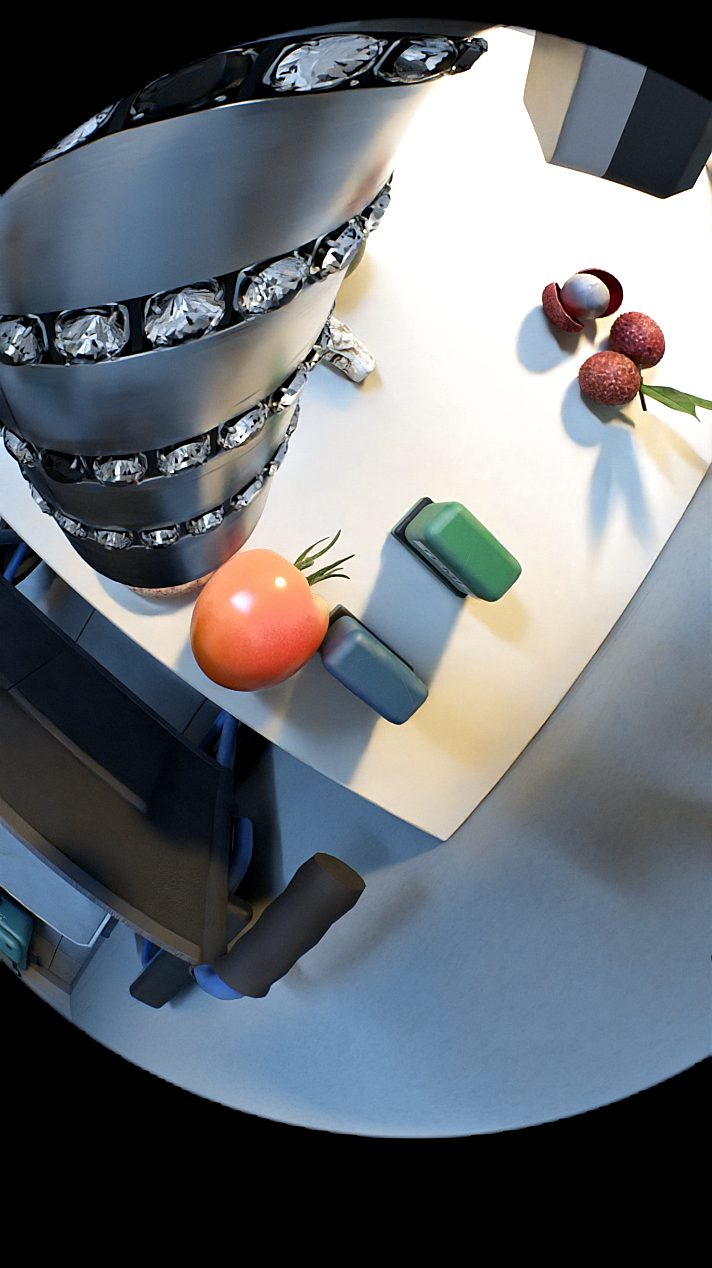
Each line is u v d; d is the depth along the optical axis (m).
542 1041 0.151
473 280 0.294
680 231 0.329
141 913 0.256
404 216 0.279
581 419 0.318
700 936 0.143
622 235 0.316
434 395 0.295
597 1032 0.136
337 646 0.241
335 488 0.288
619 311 0.319
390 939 0.290
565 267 0.307
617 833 0.225
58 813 0.275
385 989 0.253
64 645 0.501
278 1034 0.270
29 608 0.495
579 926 0.198
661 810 0.213
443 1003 0.214
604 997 0.152
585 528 0.325
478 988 0.208
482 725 0.321
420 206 0.281
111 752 0.405
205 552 0.091
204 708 1.071
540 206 0.299
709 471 0.348
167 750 0.507
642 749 0.251
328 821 0.486
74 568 0.256
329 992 0.283
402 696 0.246
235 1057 0.263
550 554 0.321
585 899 0.209
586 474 0.322
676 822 0.201
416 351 0.291
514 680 0.323
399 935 0.288
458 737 0.318
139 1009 0.469
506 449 0.308
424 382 0.293
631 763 0.251
